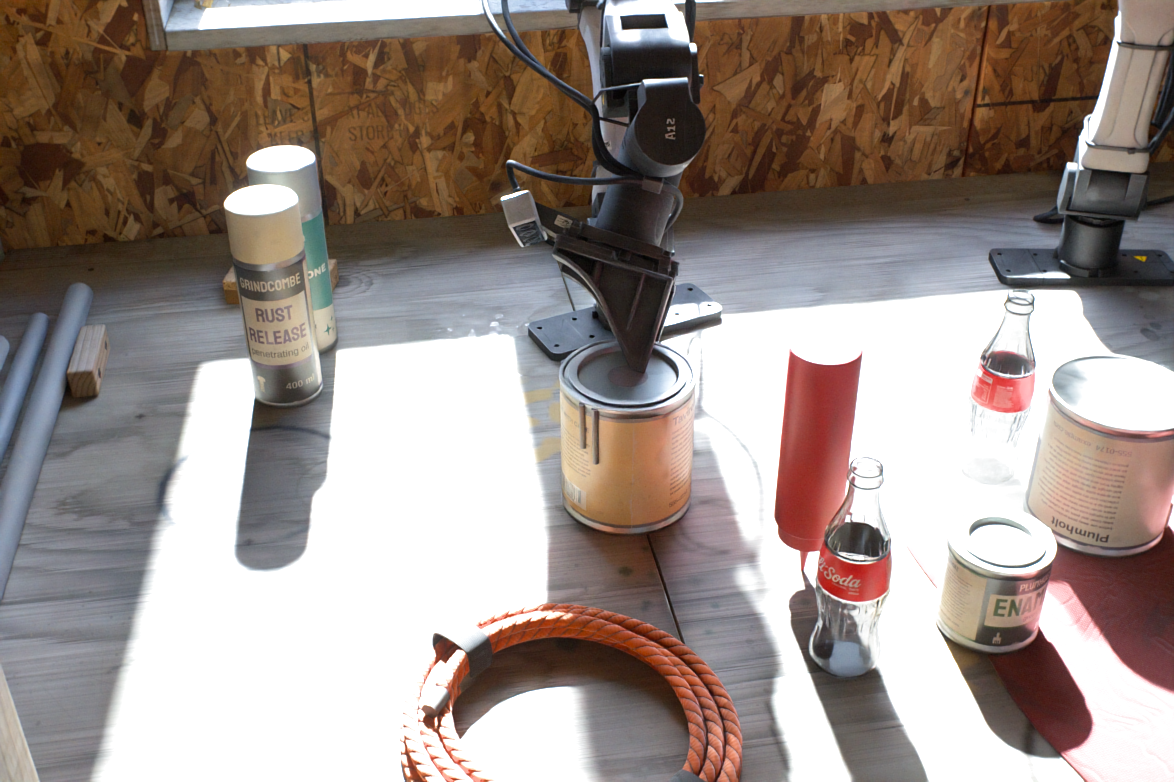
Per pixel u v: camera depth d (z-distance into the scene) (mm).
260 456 1184
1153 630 991
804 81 1599
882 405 1251
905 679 951
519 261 1503
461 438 1207
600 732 909
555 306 1414
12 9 1401
